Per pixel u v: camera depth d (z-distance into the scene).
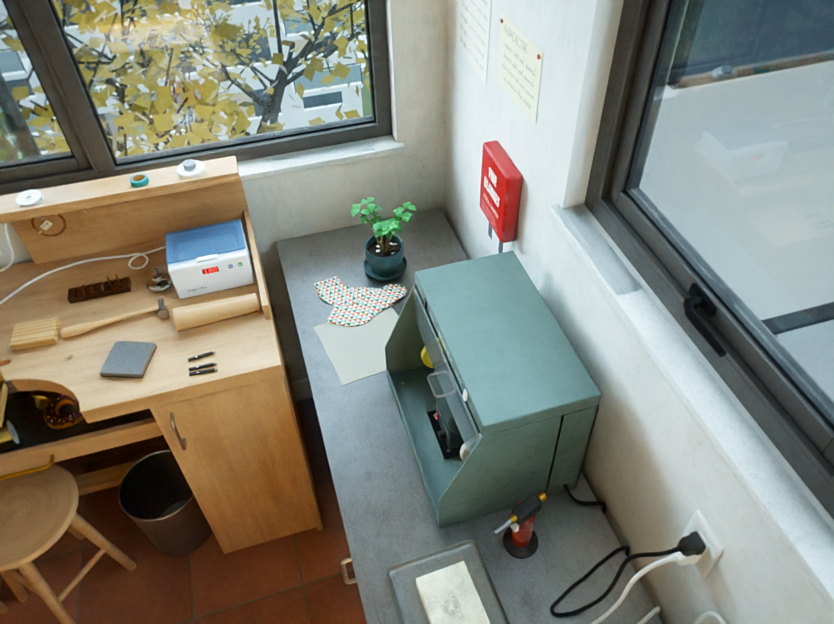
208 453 1.765
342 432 1.573
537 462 1.330
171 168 1.785
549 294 1.499
